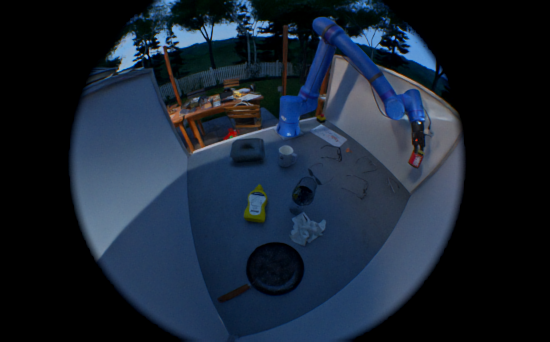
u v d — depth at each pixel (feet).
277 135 3.248
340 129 3.515
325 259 1.295
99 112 0.366
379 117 2.179
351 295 0.690
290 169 2.445
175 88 8.306
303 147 2.899
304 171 2.400
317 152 2.774
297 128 3.043
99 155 0.387
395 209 1.603
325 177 2.280
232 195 2.068
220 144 3.053
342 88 2.828
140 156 0.969
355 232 1.496
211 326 0.492
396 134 1.890
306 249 1.431
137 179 0.834
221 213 1.835
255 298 0.976
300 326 0.550
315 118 3.987
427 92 0.844
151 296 0.303
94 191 0.291
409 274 0.326
